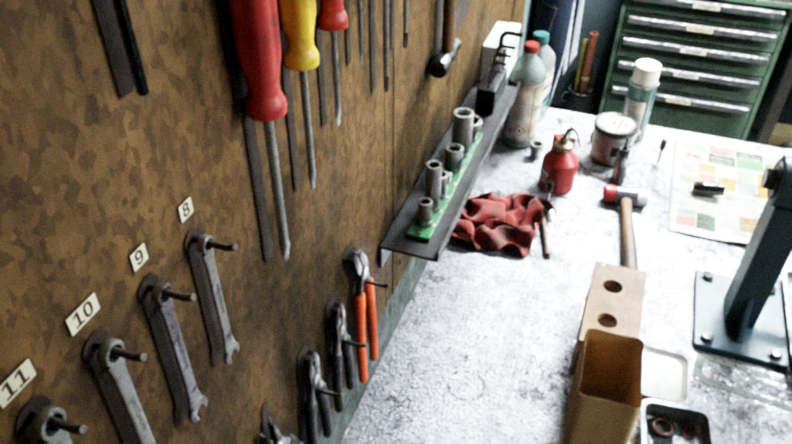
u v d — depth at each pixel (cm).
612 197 148.1
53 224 35.6
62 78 34.0
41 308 36.1
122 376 42.1
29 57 31.8
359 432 105.0
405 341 119.3
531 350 117.8
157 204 43.7
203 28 44.3
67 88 34.4
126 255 41.9
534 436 104.6
